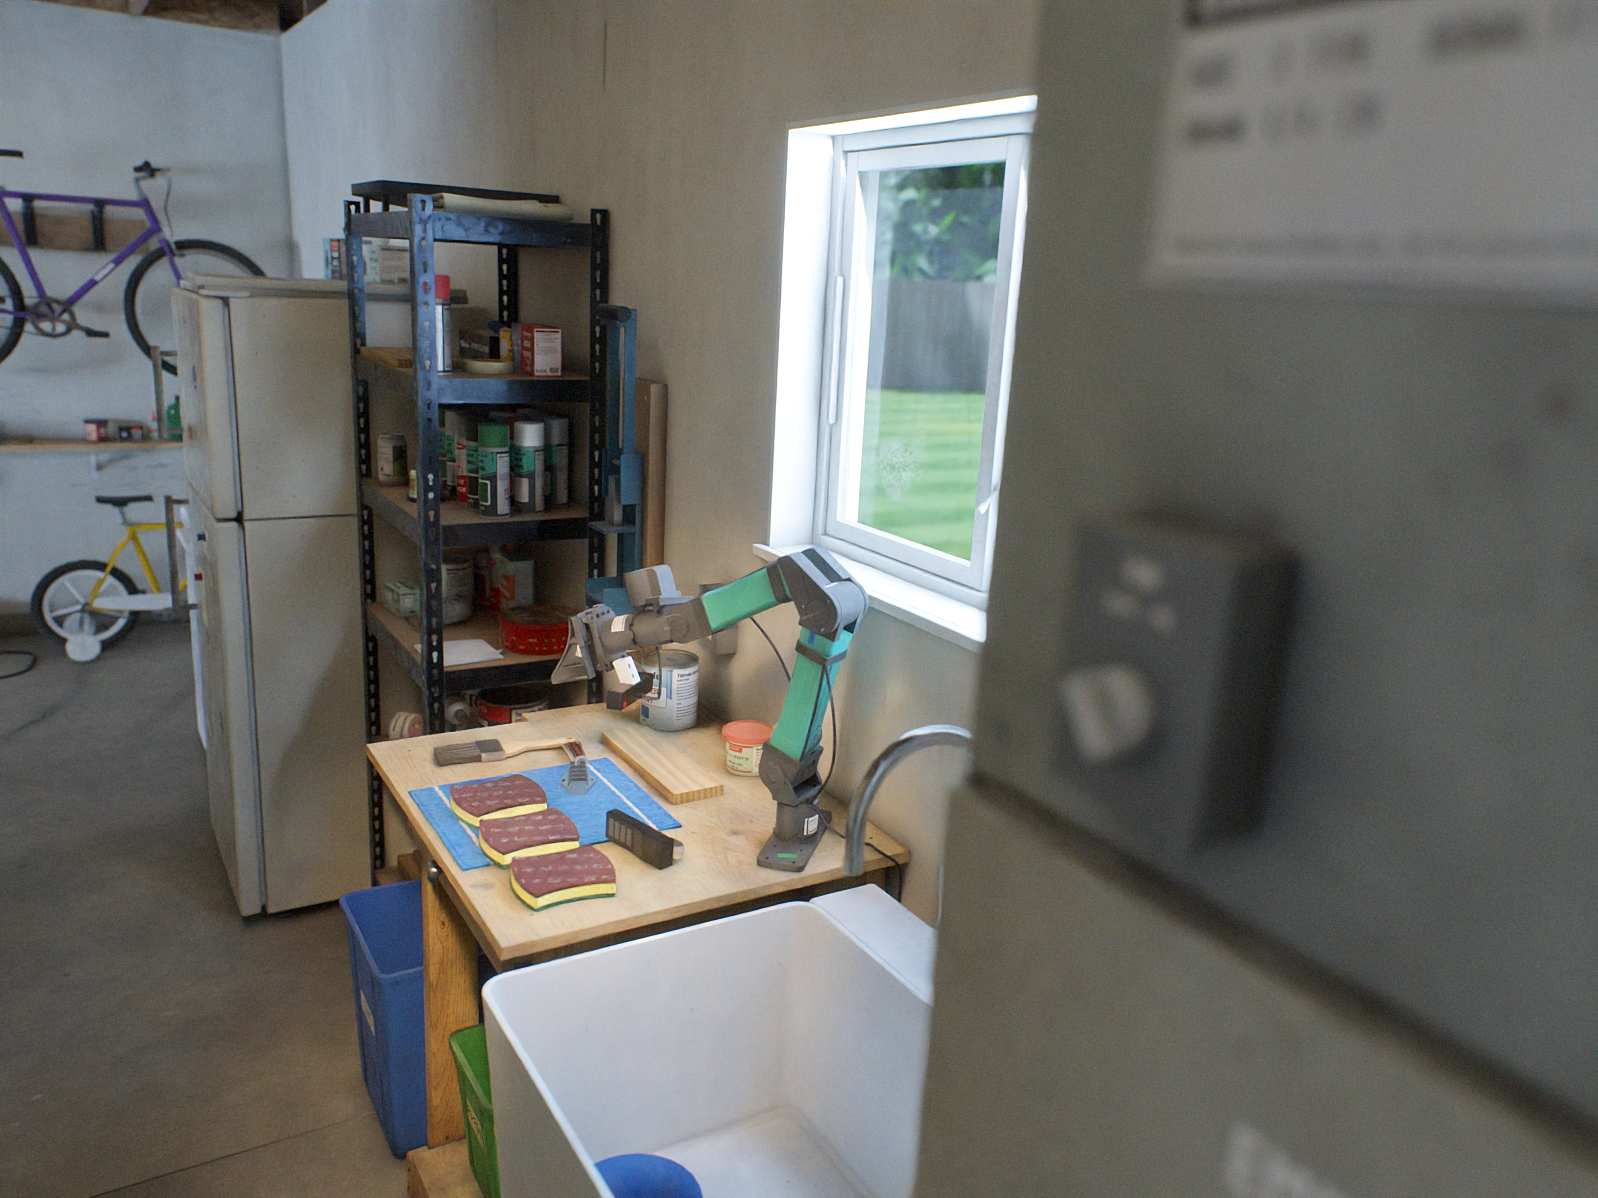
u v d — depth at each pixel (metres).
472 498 2.721
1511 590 0.380
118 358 5.438
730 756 2.079
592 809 1.909
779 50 1.966
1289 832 0.457
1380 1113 0.419
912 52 1.678
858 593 1.738
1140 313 0.496
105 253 5.322
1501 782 0.388
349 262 2.898
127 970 3.026
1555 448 0.365
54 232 5.198
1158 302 0.488
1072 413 0.533
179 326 3.216
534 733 2.217
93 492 5.512
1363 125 0.407
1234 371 0.460
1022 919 0.570
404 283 3.497
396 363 2.676
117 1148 2.439
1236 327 0.457
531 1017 1.525
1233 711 0.441
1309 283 0.428
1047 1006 0.560
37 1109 2.538
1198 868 0.495
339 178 4.729
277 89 5.504
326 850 3.278
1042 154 0.536
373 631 3.051
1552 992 0.381
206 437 2.926
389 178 4.098
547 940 1.553
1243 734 0.448
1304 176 0.426
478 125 3.269
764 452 2.119
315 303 2.942
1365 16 0.403
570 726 2.260
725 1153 1.669
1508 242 0.371
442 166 3.578
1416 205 0.394
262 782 3.149
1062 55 0.521
